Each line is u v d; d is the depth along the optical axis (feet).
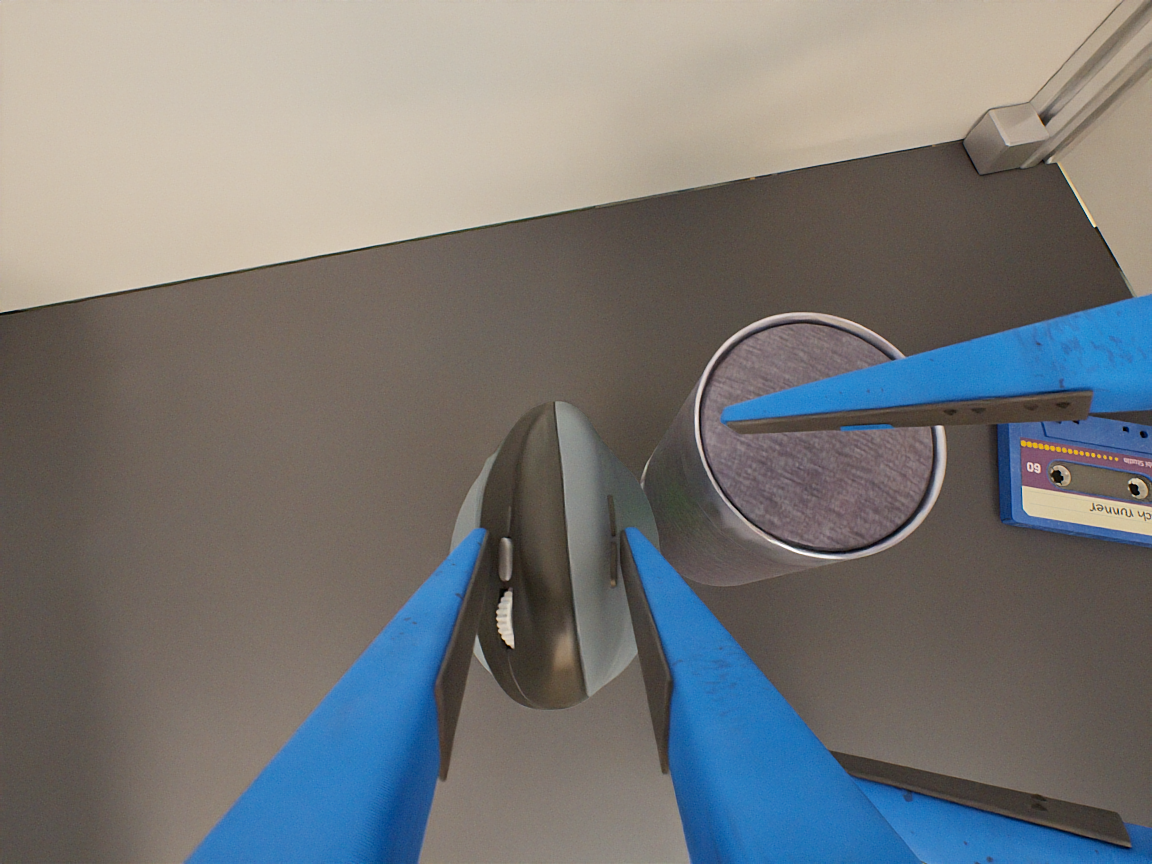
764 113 1.057
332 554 0.942
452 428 1.017
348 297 1.069
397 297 1.077
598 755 0.893
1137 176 1.165
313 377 1.022
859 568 1.009
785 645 0.962
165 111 0.760
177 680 0.874
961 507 1.056
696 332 1.109
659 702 0.357
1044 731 0.959
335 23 0.716
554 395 1.050
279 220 0.982
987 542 1.041
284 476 0.970
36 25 0.635
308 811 0.237
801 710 0.936
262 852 0.219
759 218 1.194
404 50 0.771
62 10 0.629
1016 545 1.044
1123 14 1.038
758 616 0.971
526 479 0.544
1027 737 0.954
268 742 0.861
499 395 1.041
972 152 1.272
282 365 1.023
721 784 0.259
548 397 1.048
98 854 0.807
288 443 0.986
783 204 1.209
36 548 0.908
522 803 0.867
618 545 0.613
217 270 1.051
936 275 1.191
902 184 1.249
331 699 0.309
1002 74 1.133
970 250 1.216
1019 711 0.964
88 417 0.970
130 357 1.004
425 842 0.843
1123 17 1.039
